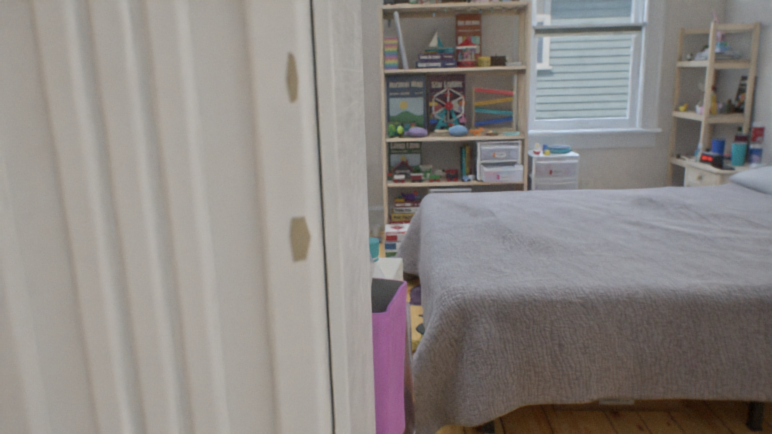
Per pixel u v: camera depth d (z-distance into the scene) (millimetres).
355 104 292
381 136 4278
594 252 2115
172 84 183
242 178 193
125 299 203
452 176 4015
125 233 194
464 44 3855
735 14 3911
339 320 220
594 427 1972
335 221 212
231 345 206
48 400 213
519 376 1814
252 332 205
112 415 210
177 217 193
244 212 195
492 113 4072
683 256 2068
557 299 1783
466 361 1809
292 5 175
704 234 2287
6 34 184
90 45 184
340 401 228
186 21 181
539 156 3923
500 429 1974
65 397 212
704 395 1785
